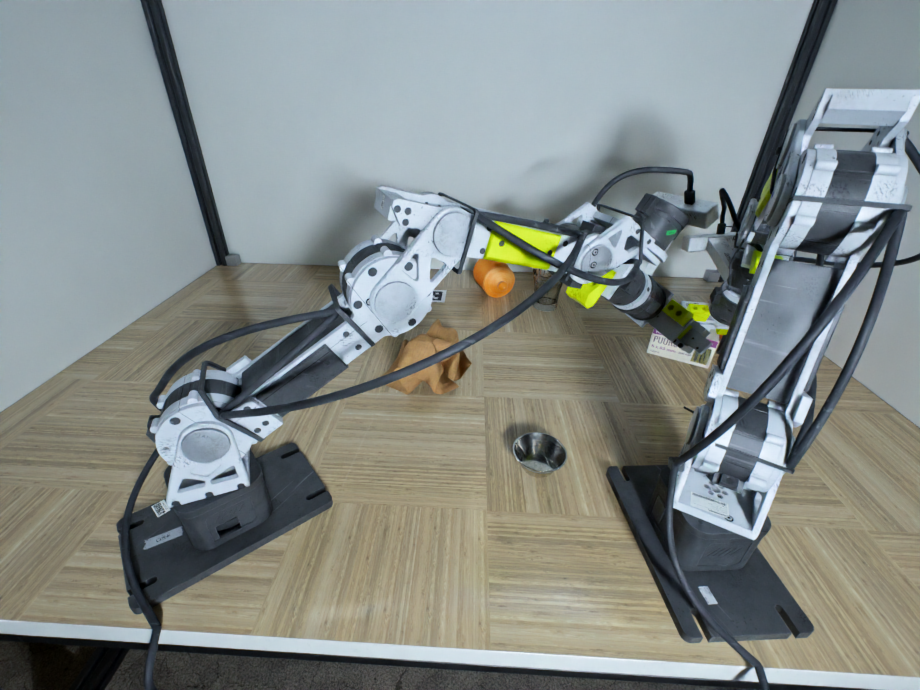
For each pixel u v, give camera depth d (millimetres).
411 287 409
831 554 478
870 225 327
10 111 656
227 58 970
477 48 938
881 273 319
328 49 952
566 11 897
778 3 874
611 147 1027
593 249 468
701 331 576
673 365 804
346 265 424
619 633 405
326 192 1115
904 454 614
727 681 421
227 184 1117
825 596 438
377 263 390
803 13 880
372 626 406
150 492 535
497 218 394
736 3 877
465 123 1016
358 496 535
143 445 604
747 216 569
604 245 473
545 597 432
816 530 504
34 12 686
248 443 432
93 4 790
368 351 829
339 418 660
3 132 648
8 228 660
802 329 381
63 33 735
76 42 760
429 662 430
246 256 1220
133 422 645
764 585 436
